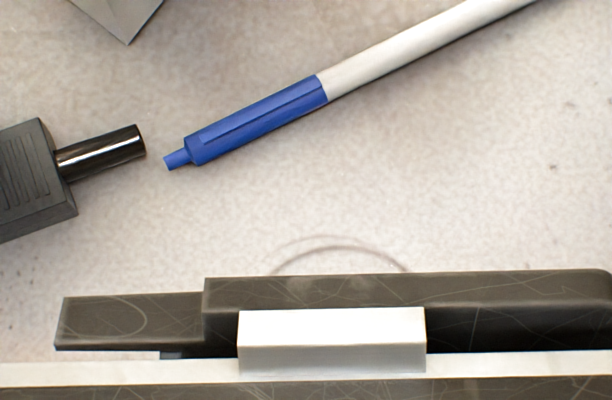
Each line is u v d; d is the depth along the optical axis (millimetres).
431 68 458
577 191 446
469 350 195
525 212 445
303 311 191
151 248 449
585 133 450
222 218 450
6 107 463
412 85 457
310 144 455
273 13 466
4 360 443
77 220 453
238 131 447
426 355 191
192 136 447
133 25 458
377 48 451
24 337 445
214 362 192
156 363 192
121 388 187
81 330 197
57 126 461
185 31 466
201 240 449
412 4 464
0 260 451
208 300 194
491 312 191
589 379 185
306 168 453
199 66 463
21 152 440
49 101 463
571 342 194
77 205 454
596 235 442
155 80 463
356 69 449
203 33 466
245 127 447
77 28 468
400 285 195
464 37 460
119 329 197
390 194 449
